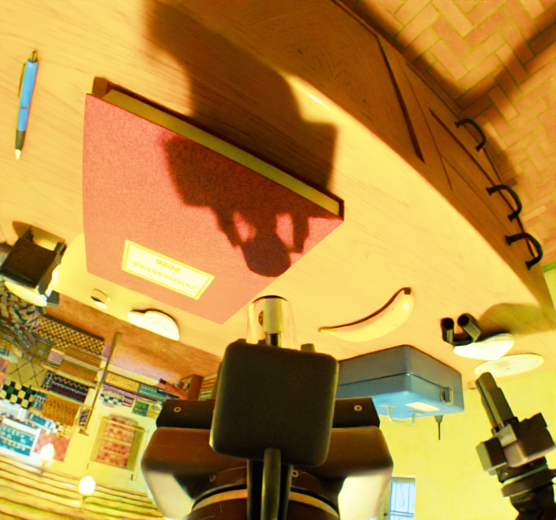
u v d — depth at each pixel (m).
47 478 4.894
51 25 0.151
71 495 4.265
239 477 0.099
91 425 6.587
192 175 0.231
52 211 0.335
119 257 0.353
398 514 1.844
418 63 0.858
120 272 0.385
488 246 0.282
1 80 0.185
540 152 1.000
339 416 0.139
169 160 0.221
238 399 0.056
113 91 0.193
